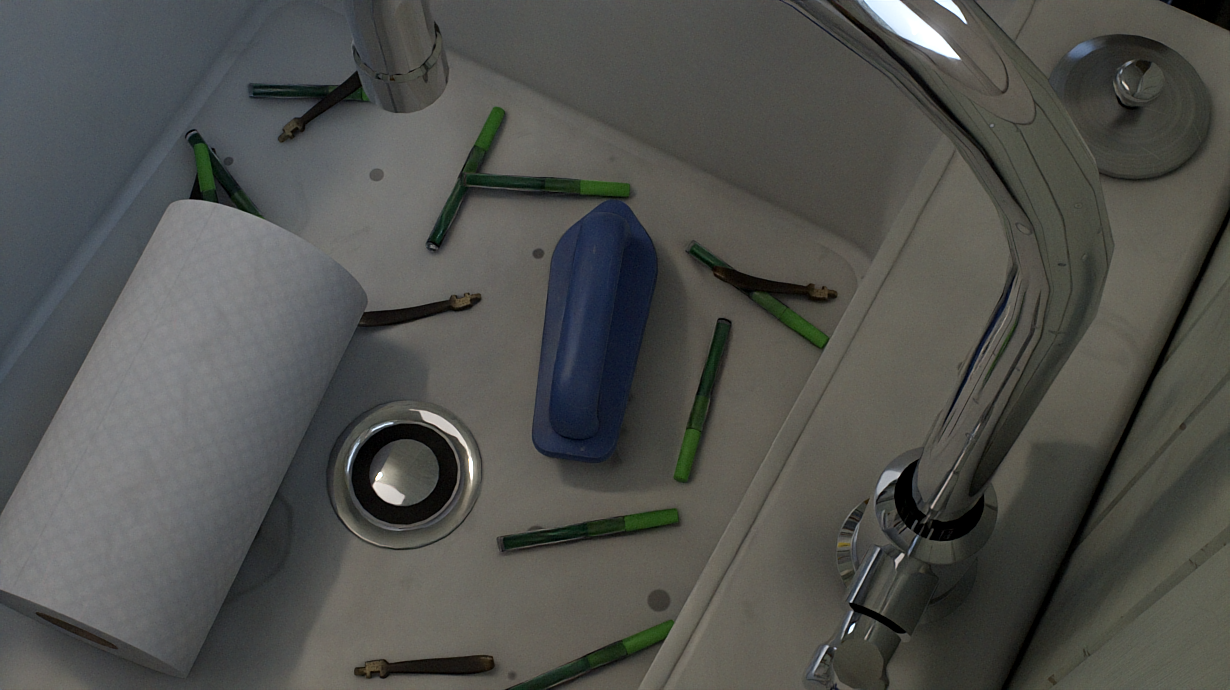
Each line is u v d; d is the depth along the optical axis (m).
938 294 0.683
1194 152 0.699
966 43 0.332
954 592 0.630
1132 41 0.717
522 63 1.049
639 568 0.961
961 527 0.589
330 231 1.042
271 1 1.101
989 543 0.645
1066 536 0.647
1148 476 0.542
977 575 0.641
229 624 0.954
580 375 0.915
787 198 1.023
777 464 0.658
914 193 0.700
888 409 0.665
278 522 0.975
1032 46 0.724
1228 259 0.630
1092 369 0.670
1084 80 0.709
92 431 0.869
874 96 0.889
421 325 1.018
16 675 0.946
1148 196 0.697
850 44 0.337
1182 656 0.345
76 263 1.035
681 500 0.975
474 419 0.996
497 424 0.994
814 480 0.655
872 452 0.659
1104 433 0.660
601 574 0.960
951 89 0.335
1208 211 0.694
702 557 0.963
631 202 1.045
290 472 0.986
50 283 1.025
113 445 0.863
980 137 0.342
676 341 1.011
